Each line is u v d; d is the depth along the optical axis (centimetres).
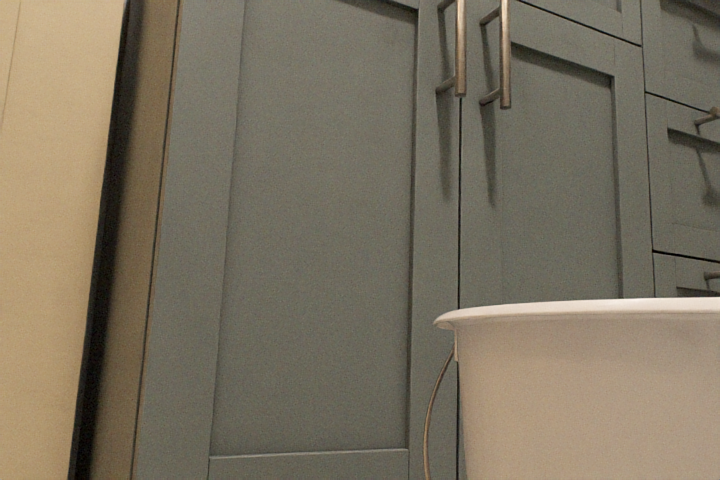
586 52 77.9
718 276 80.6
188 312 50.3
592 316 22.5
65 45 76.9
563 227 72.6
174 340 49.5
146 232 55.7
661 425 20.7
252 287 53.9
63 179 74.5
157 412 48.1
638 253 76.9
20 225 71.8
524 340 24.9
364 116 61.9
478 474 28.2
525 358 24.9
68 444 70.6
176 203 51.1
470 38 69.1
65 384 71.3
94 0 79.3
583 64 77.3
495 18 68.5
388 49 64.5
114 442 57.6
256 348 53.3
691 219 84.1
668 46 87.4
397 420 58.7
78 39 77.7
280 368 54.0
